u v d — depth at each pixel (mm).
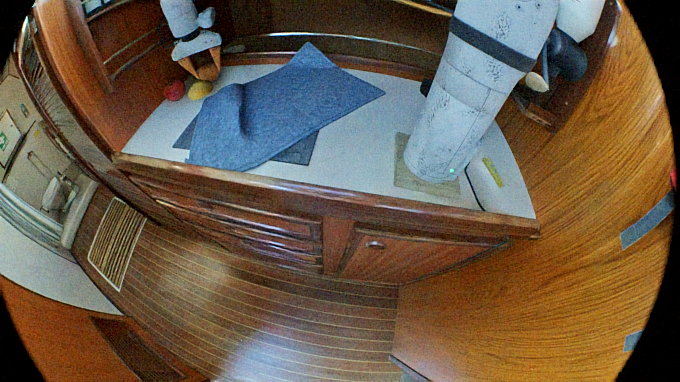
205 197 340
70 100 179
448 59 164
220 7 518
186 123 380
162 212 721
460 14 116
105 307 593
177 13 244
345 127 370
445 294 547
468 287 442
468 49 133
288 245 521
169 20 252
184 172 262
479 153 352
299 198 256
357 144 346
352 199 242
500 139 387
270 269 1043
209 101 411
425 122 234
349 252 444
